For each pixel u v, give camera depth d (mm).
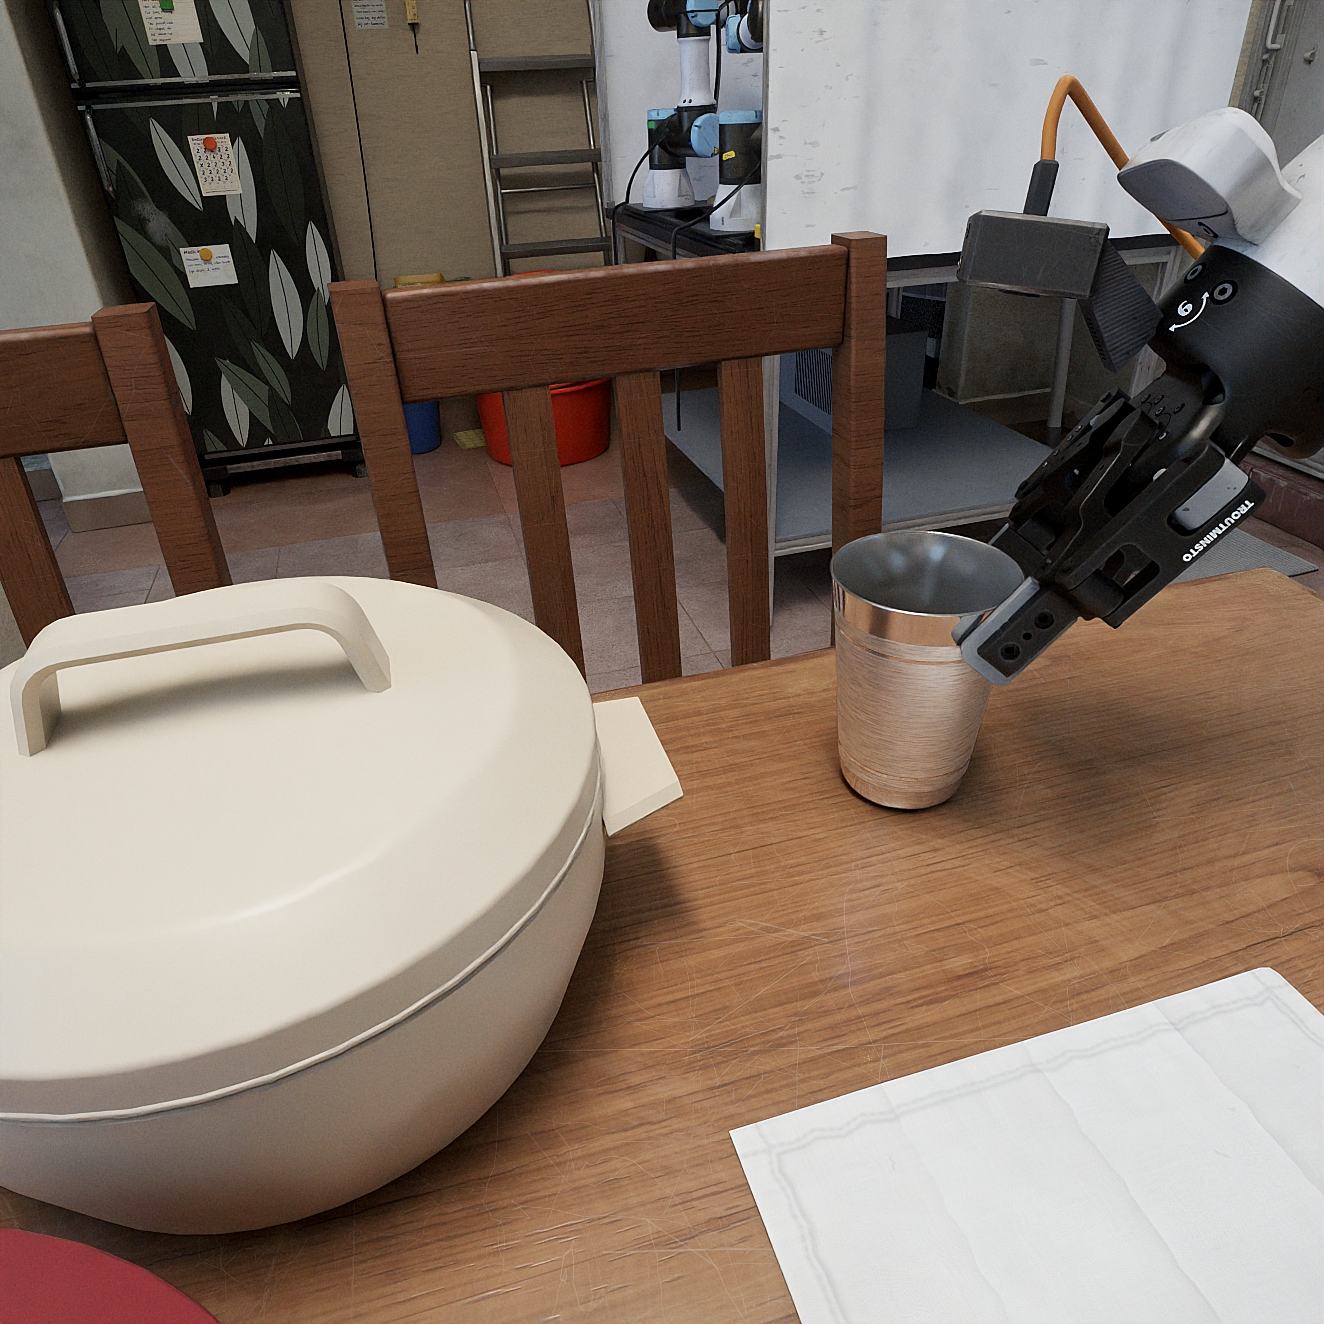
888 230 1633
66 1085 197
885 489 2109
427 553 678
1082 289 302
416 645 308
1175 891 361
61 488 2599
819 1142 280
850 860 383
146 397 579
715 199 1849
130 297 2677
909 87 1521
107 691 288
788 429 2492
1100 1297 241
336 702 278
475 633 316
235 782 248
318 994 209
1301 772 418
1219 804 402
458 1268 254
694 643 2001
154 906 214
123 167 2339
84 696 287
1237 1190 262
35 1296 164
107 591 2328
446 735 266
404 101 3111
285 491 2873
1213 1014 312
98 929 209
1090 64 1592
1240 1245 249
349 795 244
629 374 690
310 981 209
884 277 715
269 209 2477
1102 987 325
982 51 1524
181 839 231
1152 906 355
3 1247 176
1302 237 277
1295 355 282
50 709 268
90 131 2249
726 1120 289
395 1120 238
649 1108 293
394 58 3041
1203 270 301
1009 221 299
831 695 485
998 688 484
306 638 312
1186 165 264
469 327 633
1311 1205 257
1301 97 2176
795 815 407
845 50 1463
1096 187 1705
